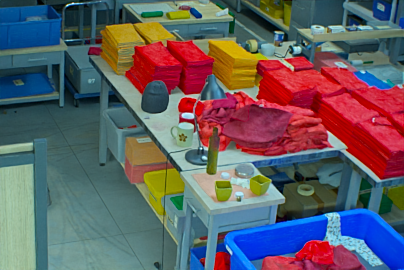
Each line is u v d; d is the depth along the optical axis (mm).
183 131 4832
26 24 6981
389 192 5822
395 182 4686
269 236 4443
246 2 10207
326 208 5350
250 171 4576
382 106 5125
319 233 4577
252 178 4405
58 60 7212
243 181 4481
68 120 7226
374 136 4758
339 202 5312
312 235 4562
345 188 5257
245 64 5668
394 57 6434
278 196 4416
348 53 6603
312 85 5295
